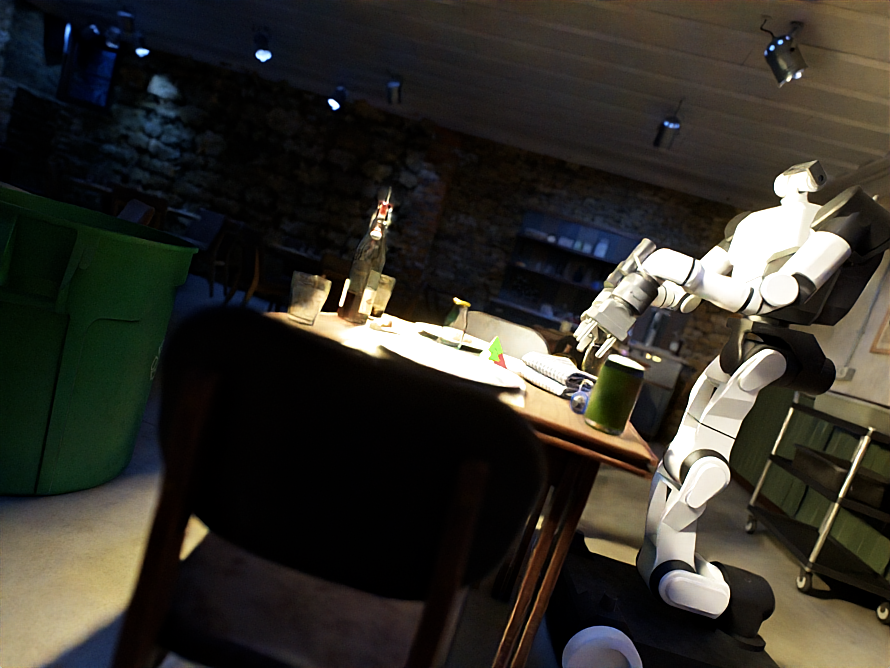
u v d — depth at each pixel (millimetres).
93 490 1521
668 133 3782
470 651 1357
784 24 2590
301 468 497
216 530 543
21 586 1112
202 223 6075
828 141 3570
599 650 1297
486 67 4191
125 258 1343
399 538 511
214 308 480
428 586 530
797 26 2541
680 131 4216
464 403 452
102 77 6525
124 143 6536
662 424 5459
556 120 4832
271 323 457
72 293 1290
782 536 2736
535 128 5203
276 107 6033
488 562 527
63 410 1364
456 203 5697
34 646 988
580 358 3149
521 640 994
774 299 1135
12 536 1244
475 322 1981
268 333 457
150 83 6312
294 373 463
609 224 5412
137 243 1343
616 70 3524
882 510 2531
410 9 3649
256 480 514
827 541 2984
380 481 489
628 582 1655
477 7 3321
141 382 1562
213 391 479
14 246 1219
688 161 4739
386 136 5824
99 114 6474
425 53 4300
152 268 1417
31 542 1245
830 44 2627
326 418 472
